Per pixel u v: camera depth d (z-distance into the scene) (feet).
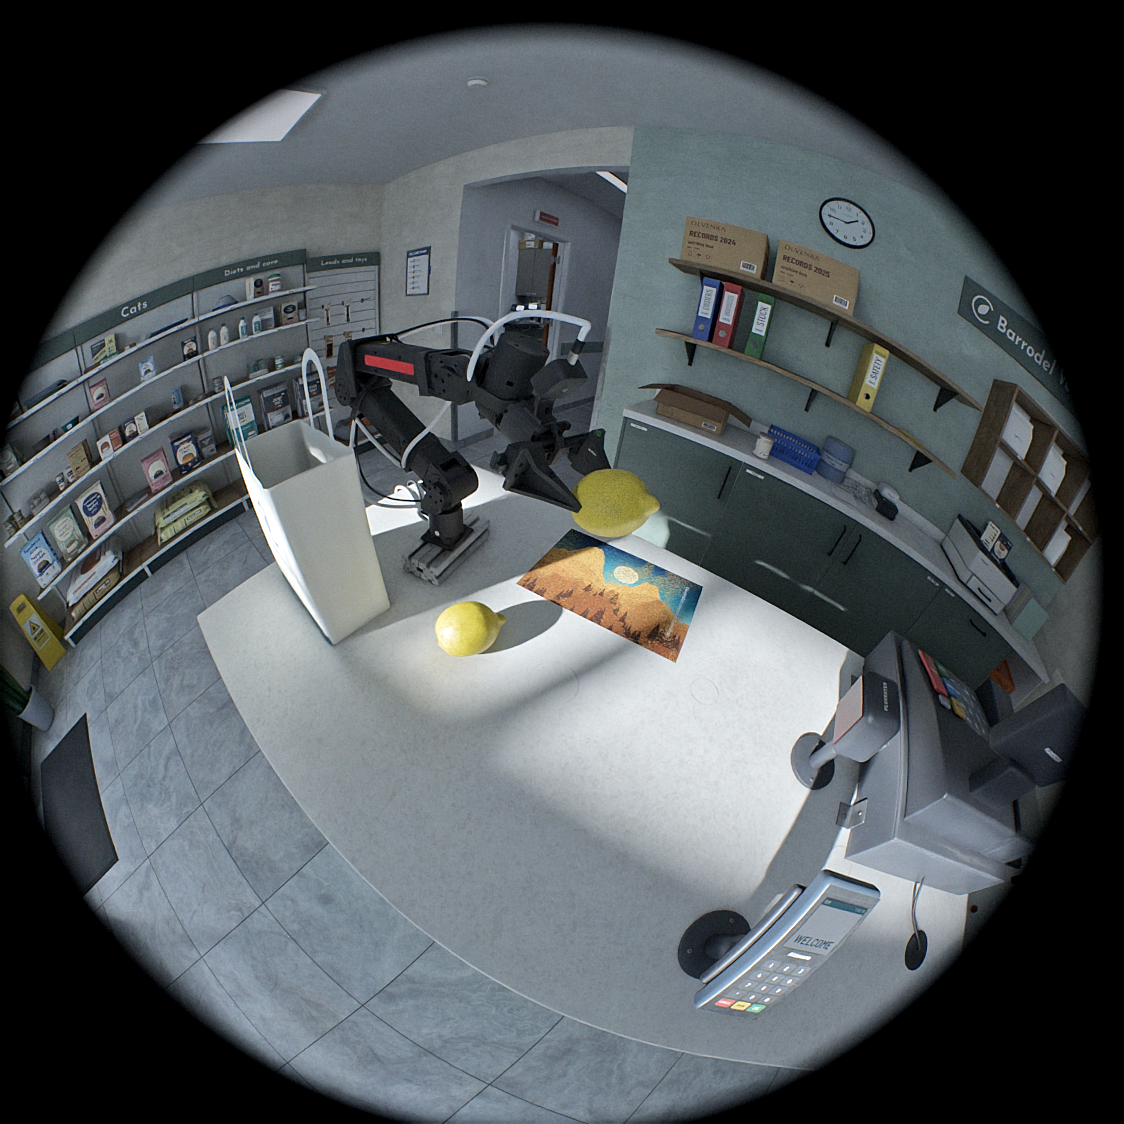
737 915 0.844
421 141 3.302
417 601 1.889
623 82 1.353
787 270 3.007
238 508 7.103
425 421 10.272
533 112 2.481
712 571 5.915
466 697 1.518
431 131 2.921
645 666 1.727
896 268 2.113
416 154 3.935
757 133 1.694
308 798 1.069
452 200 5.348
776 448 5.103
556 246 9.120
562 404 13.824
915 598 3.693
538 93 1.842
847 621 4.698
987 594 2.682
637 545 2.450
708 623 1.975
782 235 3.073
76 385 1.938
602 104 2.051
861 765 1.264
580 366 1.128
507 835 1.111
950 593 3.187
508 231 6.862
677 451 5.168
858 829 0.973
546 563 2.214
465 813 1.154
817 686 1.678
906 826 0.722
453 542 2.036
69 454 2.285
